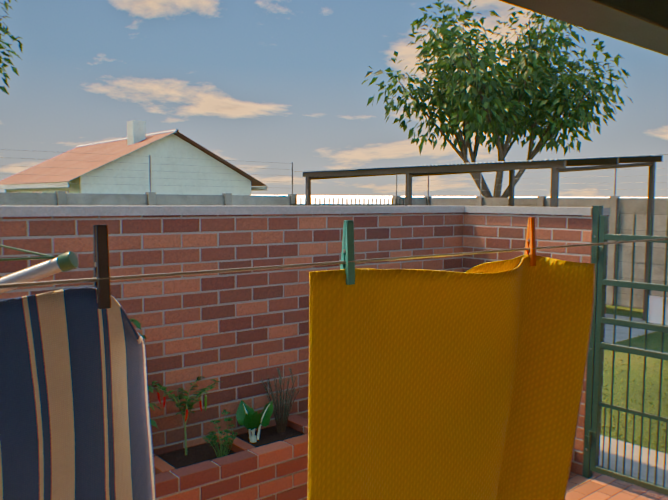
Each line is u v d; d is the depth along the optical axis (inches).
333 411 29.90
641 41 64.44
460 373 35.19
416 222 196.71
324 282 29.37
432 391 34.38
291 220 167.66
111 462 23.48
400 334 32.72
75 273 134.15
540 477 40.16
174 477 131.88
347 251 29.77
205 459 145.54
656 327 165.38
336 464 30.11
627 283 170.65
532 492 40.55
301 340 171.97
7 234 125.57
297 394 172.20
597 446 179.58
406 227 194.15
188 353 151.46
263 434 161.73
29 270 43.34
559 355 39.05
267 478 145.84
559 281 38.77
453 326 34.47
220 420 143.30
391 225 190.20
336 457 30.09
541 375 39.48
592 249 177.64
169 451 149.85
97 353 22.86
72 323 22.28
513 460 40.84
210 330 154.74
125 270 140.81
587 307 38.83
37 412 21.38
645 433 218.96
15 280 43.39
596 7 53.34
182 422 151.51
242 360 160.84
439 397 34.75
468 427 35.96
